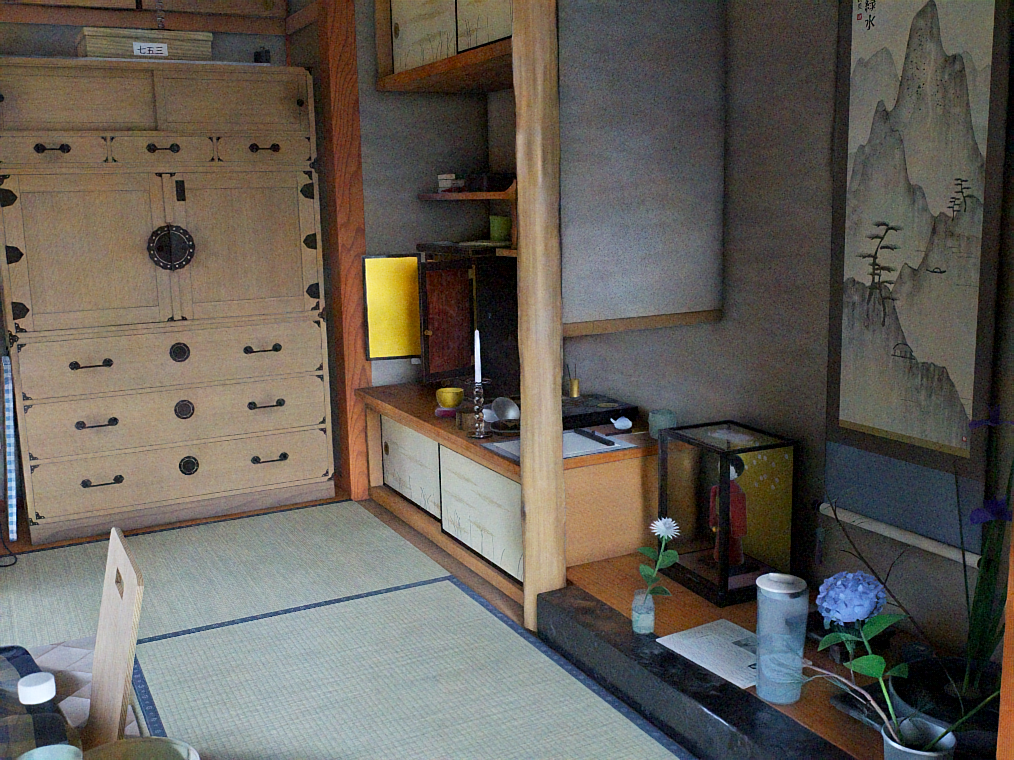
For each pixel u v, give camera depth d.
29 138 3.273
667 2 2.591
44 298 3.365
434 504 3.493
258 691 2.397
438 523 3.458
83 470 3.495
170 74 3.440
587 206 2.572
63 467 3.464
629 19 2.548
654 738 2.148
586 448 2.856
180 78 3.456
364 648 2.611
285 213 3.685
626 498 2.870
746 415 2.773
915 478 2.259
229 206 3.592
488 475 3.010
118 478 3.544
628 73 2.570
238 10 3.934
